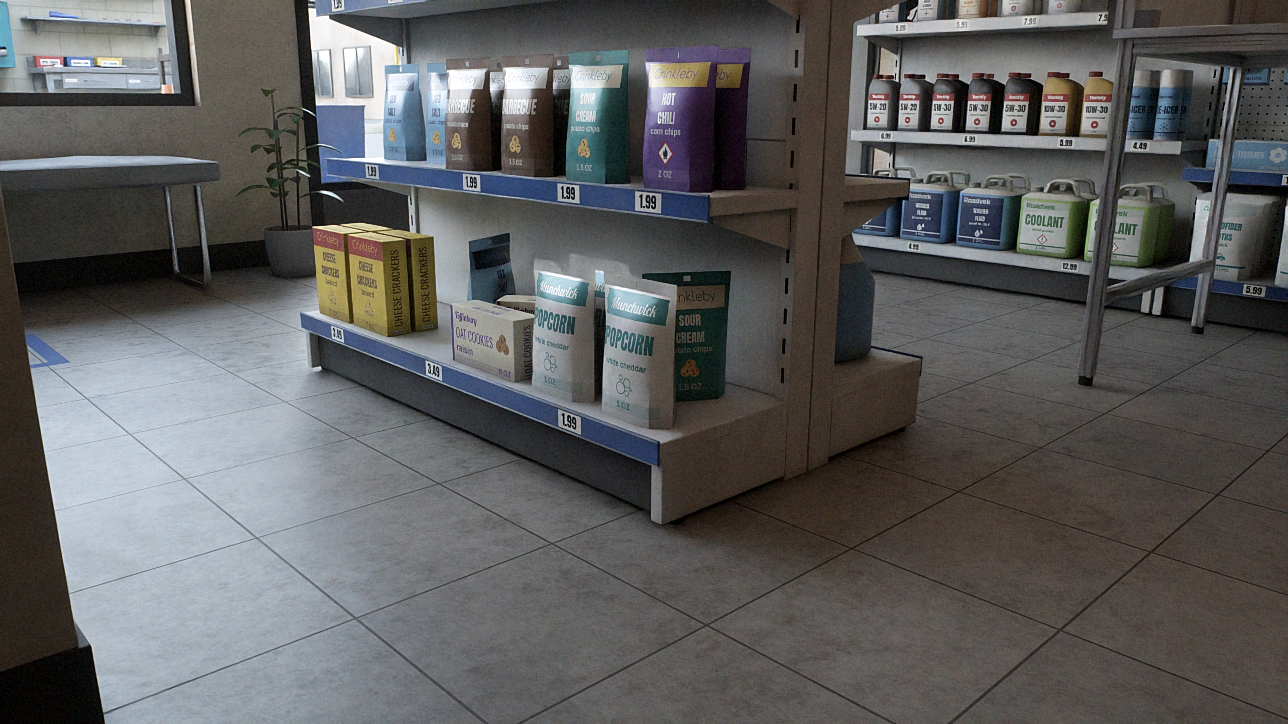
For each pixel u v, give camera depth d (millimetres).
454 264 2253
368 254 1975
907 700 1013
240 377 2178
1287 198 2895
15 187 2689
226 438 1782
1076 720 980
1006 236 3245
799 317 1544
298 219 3430
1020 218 3188
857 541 1385
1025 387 2158
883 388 1769
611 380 1471
